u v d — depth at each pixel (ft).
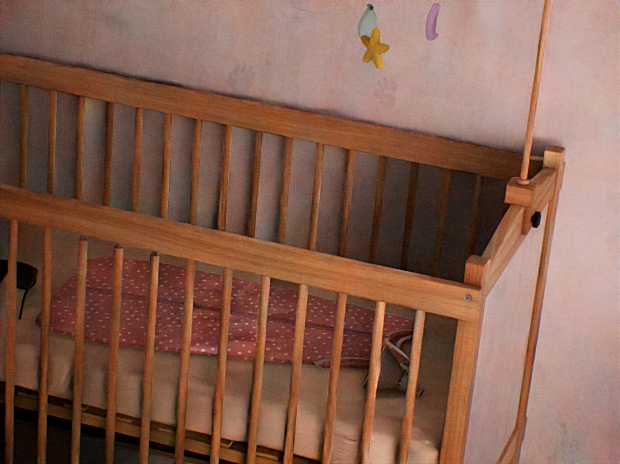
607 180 12.237
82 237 10.718
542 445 13.132
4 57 13.307
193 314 11.802
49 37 13.349
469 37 12.216
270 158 13.069
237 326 11.687
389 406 10.946
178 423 10.938
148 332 10.777
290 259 10.255
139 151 13.216
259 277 12.640
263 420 10.786
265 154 13.072
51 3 13.241
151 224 10.493
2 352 11.292
